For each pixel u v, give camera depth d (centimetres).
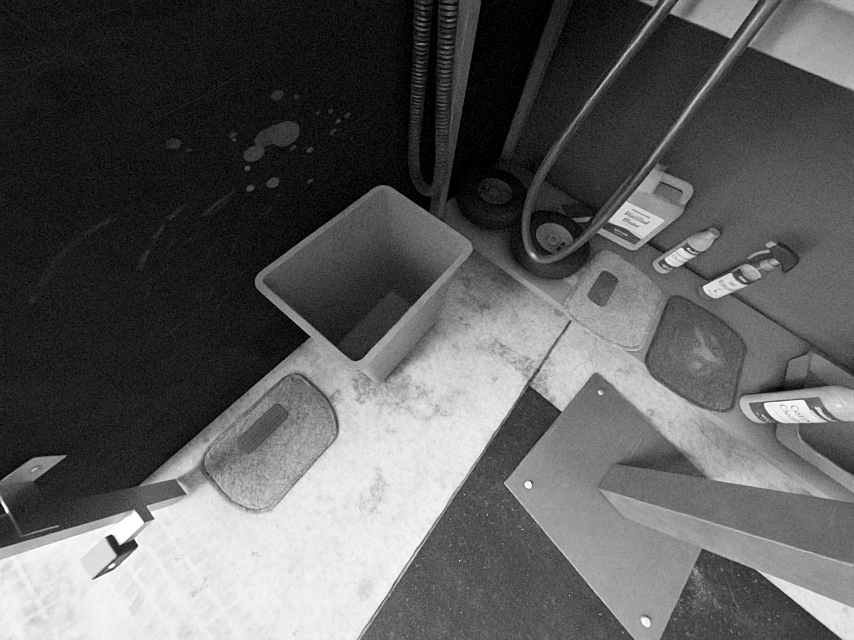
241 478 75.4
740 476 89.1
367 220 68.0
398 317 100.7
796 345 88.9
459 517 76.9
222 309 57.7
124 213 35.5
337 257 67.1
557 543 75.5
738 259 91.9
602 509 80.0
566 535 76.5
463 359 96.7
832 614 76.1
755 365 84.3
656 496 64.7
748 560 49.7
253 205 48.4
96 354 43.9
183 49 30.5
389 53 50.2
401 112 61.6
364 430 84.2
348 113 51.5
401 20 48.0
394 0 44.9
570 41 82.5
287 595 67.2
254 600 66.3
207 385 69.3
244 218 48.7
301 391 86.3
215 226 45.6
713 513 52.5
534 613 69.9
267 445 79.3
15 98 24.6
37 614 62.0
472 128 90.3
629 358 83.0
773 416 71.3
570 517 78.4
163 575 66.6
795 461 73.1
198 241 45.0
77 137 28.7
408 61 54.5
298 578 68.7
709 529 53.0
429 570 71.5
